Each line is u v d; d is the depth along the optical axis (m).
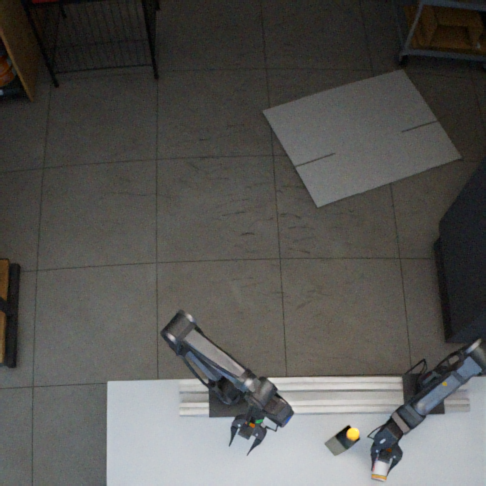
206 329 2.552
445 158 2.644
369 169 2.635
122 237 2.600
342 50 2.724
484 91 2.704
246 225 2.607
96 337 2.548
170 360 2.537
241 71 2.705
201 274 2.580
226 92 2.690
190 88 2.692
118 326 2.554
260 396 1.375
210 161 2.644
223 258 2.589
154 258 2.589
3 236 2.604
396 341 2.548
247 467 1.769
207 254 2.591
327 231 2.604
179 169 2.639
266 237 2.600
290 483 1.764
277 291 2.572
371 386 1.756
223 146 2.653
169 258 2.589
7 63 2.446
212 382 1.586
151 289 2.572
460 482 1.765
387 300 2.569
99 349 2.543
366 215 2.614
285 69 2.707
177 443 1.777
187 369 2.533
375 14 2.757
